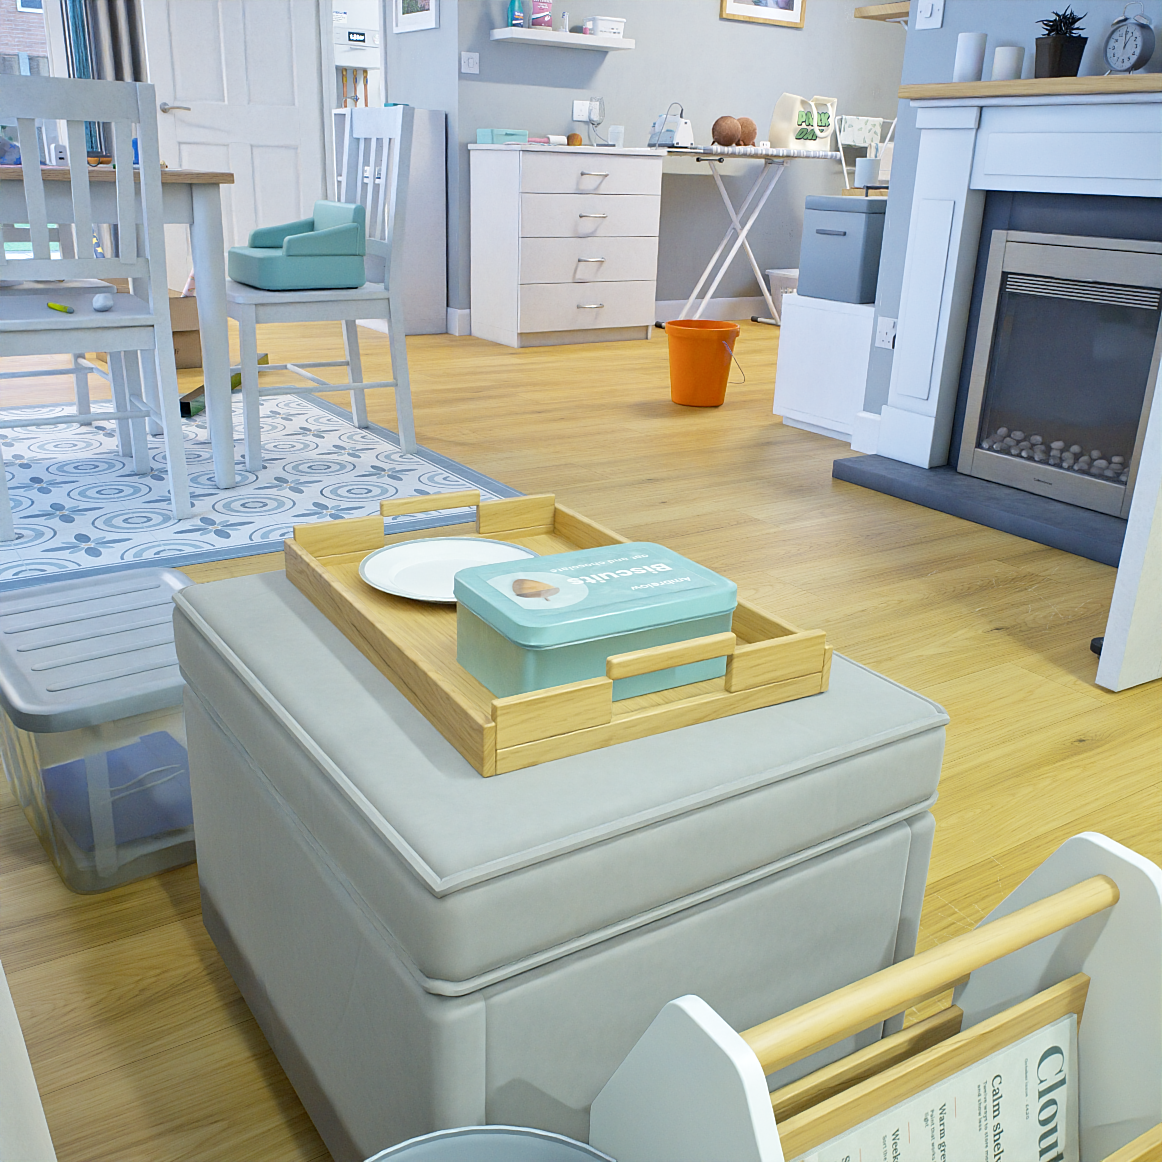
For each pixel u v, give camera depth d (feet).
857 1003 2.172
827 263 11.685
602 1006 2.442
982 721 5.890
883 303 10.984
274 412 12.341
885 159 21.353
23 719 3.909
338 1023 2.702
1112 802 5.164
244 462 10.315
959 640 6.906
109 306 8.287
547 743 2.464
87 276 7.889
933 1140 2.431
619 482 10.090
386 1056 2.457
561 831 2.268
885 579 7.901
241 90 20.501
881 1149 2.349
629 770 2.466
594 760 2.497
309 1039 2.934
